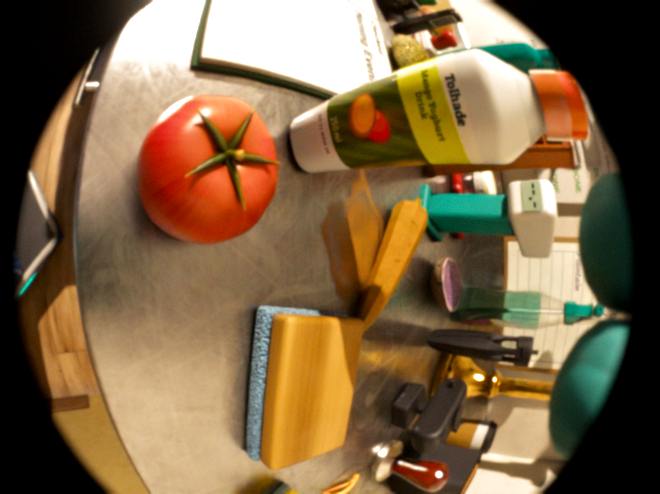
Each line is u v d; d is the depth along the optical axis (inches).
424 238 12.28
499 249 16.74
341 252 8.23
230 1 4.40
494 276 17.15
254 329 6.21
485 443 13.43
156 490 3.96
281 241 6.69
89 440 16.26
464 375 14.08
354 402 9.01
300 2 6.04
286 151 6.66
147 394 4.31
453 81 3.45
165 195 3.29
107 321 3.84
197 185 3.35
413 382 12.31
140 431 4.05
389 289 8.58
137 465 3.81
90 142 3.31
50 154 19.55
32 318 19.00
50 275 21.64
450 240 14.92
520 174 15.54
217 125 3.39
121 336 4.03
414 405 10.78
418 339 12.28
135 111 3.87
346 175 8.30
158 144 3.05
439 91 3.69
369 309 8.33
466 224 10.97
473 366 14.49
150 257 4.49
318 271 7.59
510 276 15.66
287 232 6.81
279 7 5.52
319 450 6.24
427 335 13.02
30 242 15.43
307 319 5.92
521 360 9.15
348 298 8.52
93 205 3.57
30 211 15.07
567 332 12.63
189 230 3.70
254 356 5.96
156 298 4.59
